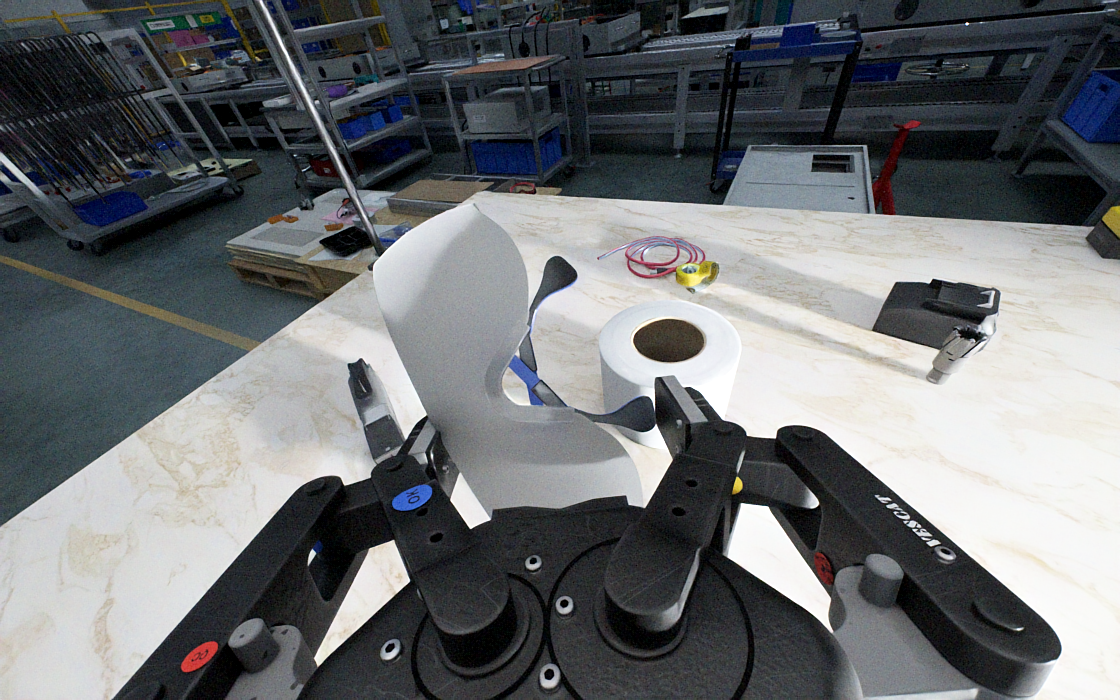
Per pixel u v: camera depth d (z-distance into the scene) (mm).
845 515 78
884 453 425
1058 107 2186
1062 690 281
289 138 6234
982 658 54
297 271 2423
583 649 59
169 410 625
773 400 493
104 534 474
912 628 63
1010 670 52
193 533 460
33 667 377
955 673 57
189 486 511
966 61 4488
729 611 62
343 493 103
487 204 1085
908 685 56
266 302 2459
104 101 3194
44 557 462
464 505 443
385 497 96
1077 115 2072
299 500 99
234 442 557
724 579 67
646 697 53
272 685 66
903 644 61
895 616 65
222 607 72
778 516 105
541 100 2941
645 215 913
